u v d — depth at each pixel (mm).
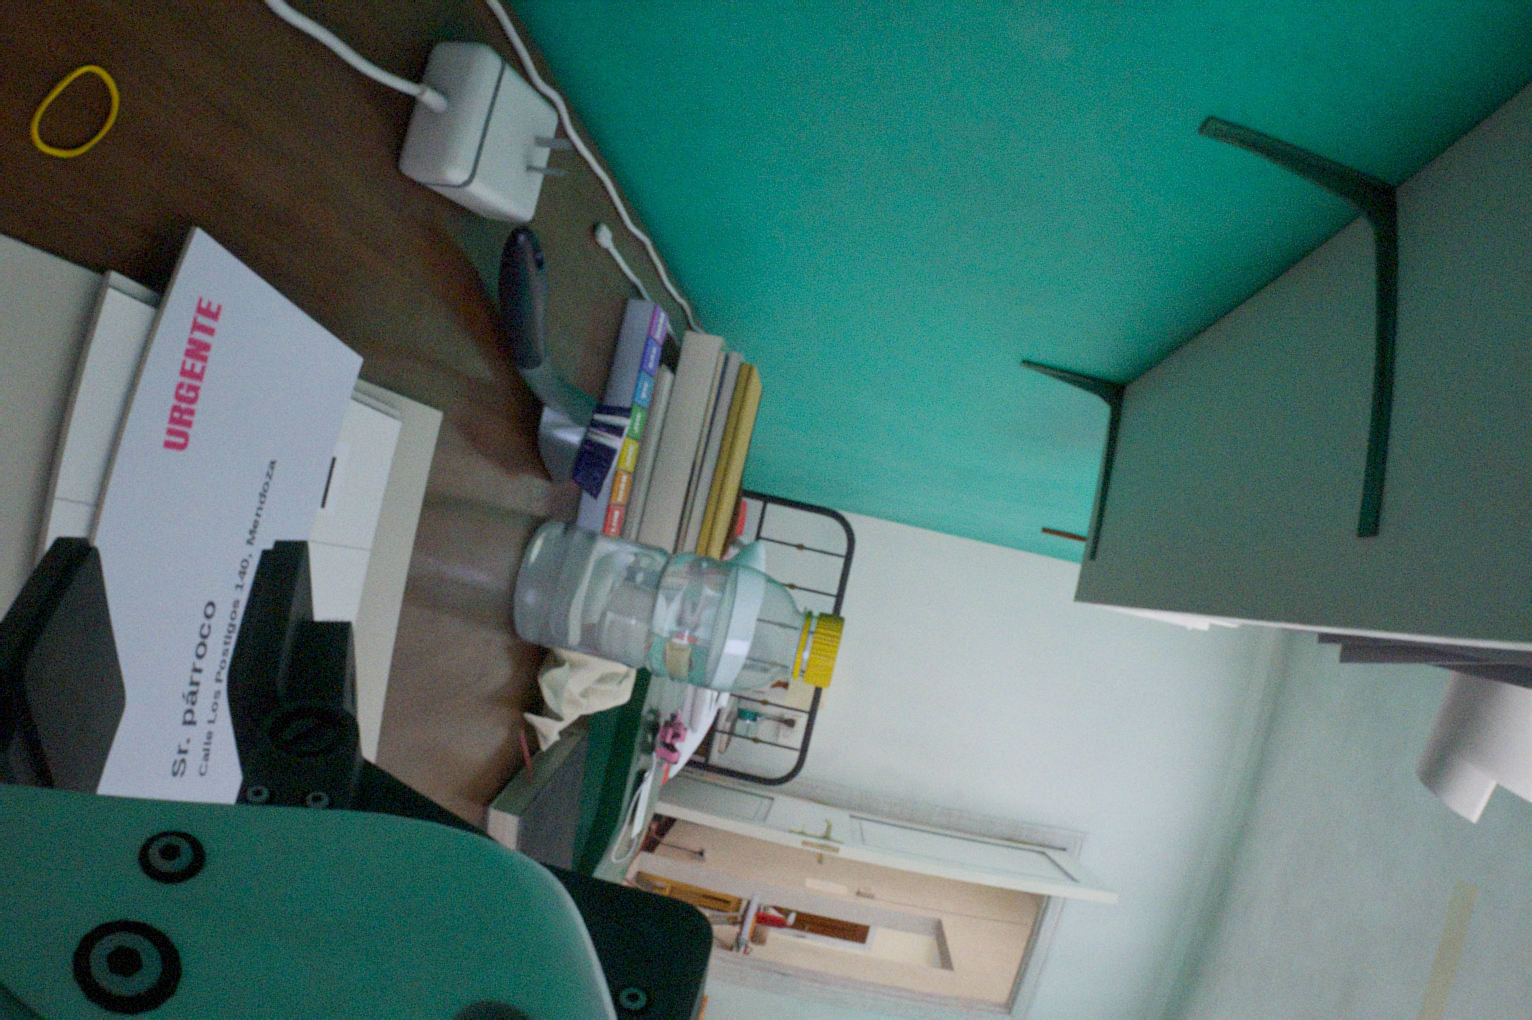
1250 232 511
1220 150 430
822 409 1576
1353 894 2563
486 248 459
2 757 80
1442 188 338
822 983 3837
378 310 370
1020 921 6279
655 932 86
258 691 96
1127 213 546
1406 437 362
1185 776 3751
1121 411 948
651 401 865
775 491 3740
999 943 5754
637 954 83
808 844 3064
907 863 3029
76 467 204
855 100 498
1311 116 364
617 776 892
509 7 402
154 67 200
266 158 267
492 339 496
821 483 2937
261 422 287
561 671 721
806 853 7157
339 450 349
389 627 436
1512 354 277
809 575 3973
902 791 3866
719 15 434
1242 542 553
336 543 361
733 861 6580
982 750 3849
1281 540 492
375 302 366
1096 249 619
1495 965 1657
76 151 180
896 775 3874
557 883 67
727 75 500
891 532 3955
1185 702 3779
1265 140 396
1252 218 492
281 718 95
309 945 52
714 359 890
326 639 119
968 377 1102
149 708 246
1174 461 734
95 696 112
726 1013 3850
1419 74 293
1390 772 2586
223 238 257
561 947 59
